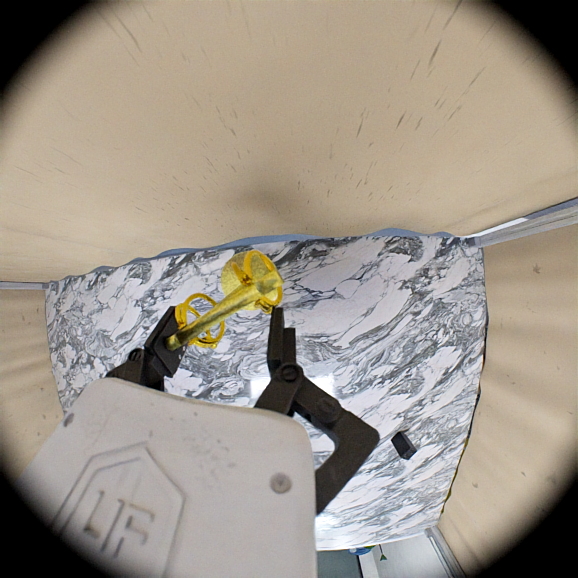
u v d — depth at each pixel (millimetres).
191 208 231
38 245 178
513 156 95
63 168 75
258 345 413
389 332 397
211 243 397
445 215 277
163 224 245
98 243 252
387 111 83
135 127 79
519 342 258
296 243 418
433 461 359
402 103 74
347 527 358
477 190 171
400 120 89
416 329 392
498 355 321
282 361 88
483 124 75
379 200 231
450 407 370
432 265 396
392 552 562
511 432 225
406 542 497
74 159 74
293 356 91
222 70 58
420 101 69
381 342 397
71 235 187
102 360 441
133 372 68
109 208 154
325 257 413
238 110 90
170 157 124
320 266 413
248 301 89
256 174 176
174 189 176
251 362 412
